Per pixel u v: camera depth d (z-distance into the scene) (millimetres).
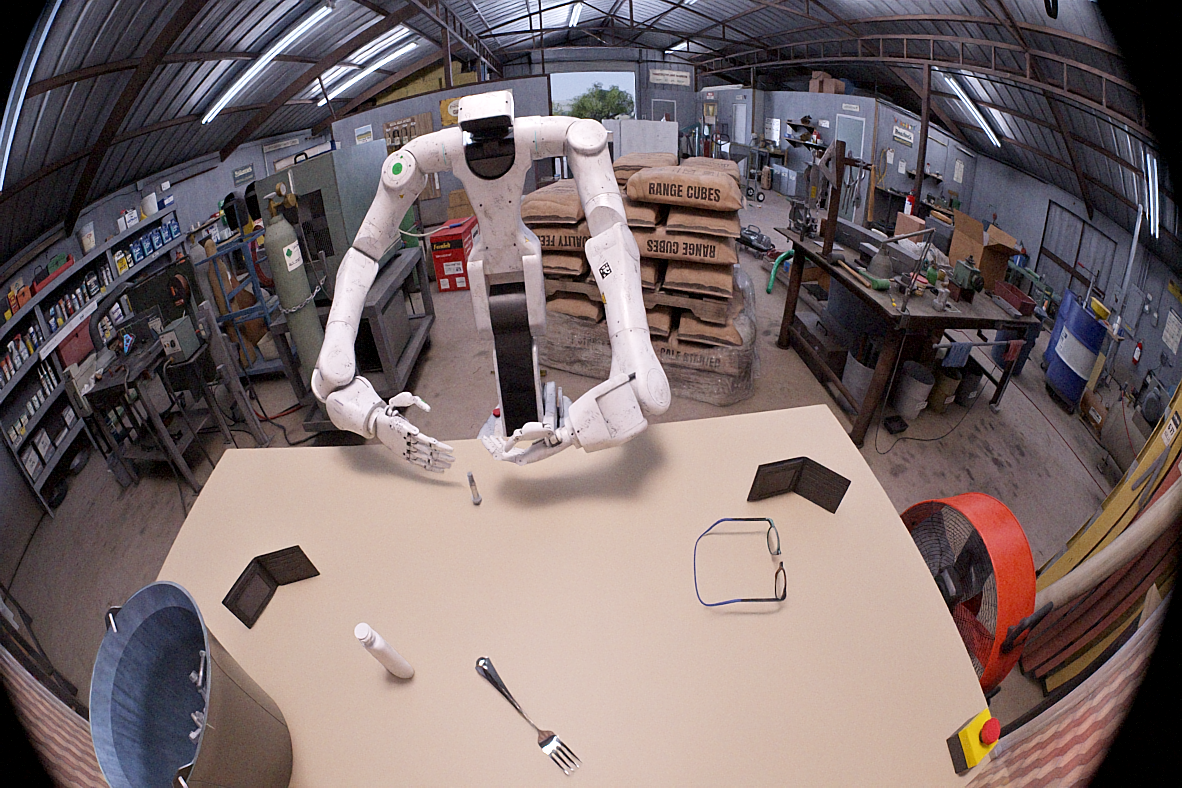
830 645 453
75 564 968
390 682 461
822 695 396
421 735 403
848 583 527
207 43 1738
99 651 166
